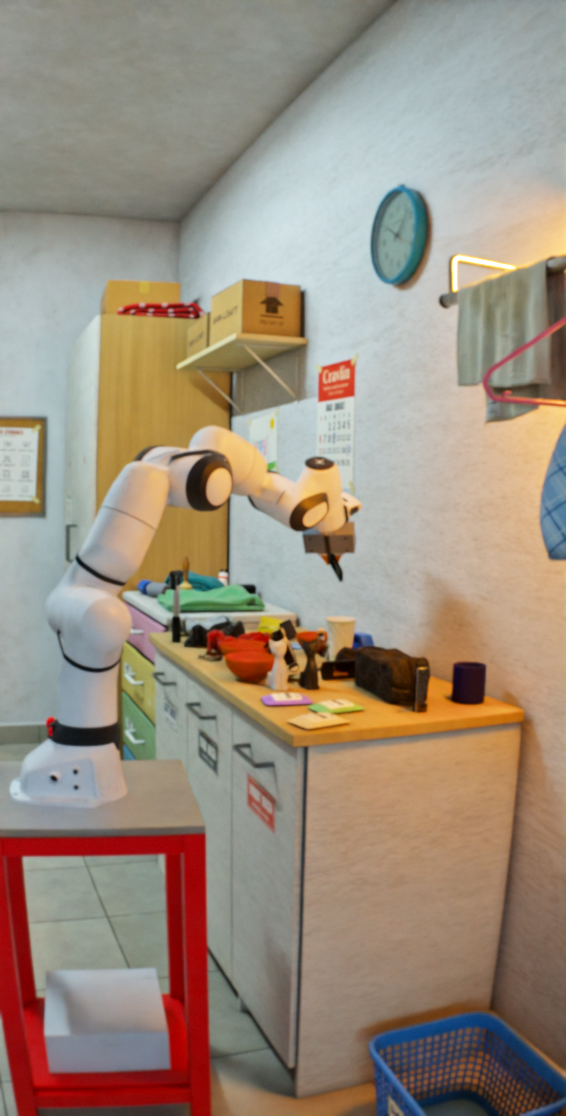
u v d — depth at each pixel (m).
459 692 1.789
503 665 1.832
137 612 3.120
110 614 1.458
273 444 3.124
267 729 1.725
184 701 2.333
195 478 1.593
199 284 4.054
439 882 1.707
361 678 1.922
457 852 1.716
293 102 2.902
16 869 1.722
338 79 2.535
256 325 2.771
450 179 1.963
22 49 2.398
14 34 2.290
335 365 2.617
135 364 3.413
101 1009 1.589
